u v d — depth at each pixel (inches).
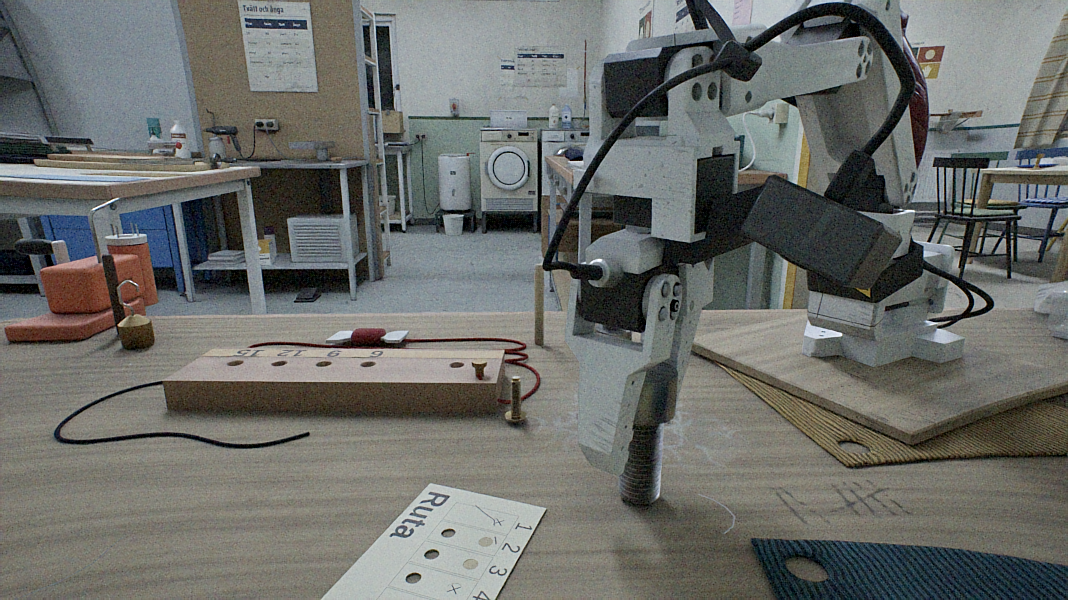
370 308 143.54
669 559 9.82
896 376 16.14
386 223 185.95
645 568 9.62
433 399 14.85
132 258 22.89
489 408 14.88
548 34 255.99
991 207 193.38
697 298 10.62
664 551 10.01
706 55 8.73
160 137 152.87
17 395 16.17
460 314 23.05
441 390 14.79
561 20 254.76
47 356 18.79
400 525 10.59
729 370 17.42
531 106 263.38
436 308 143.63
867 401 14.62
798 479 12.10
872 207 15.24
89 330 20.37
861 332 16.07
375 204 165.42
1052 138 238.48
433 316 22.74
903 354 17.36
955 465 12.72
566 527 10.59
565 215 7.79
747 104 9.61
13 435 14.14
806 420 14.38
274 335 20.60
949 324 18.87
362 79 157.35
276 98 157.77
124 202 63.18
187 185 72.14
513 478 12.07
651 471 10.99
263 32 153.25
